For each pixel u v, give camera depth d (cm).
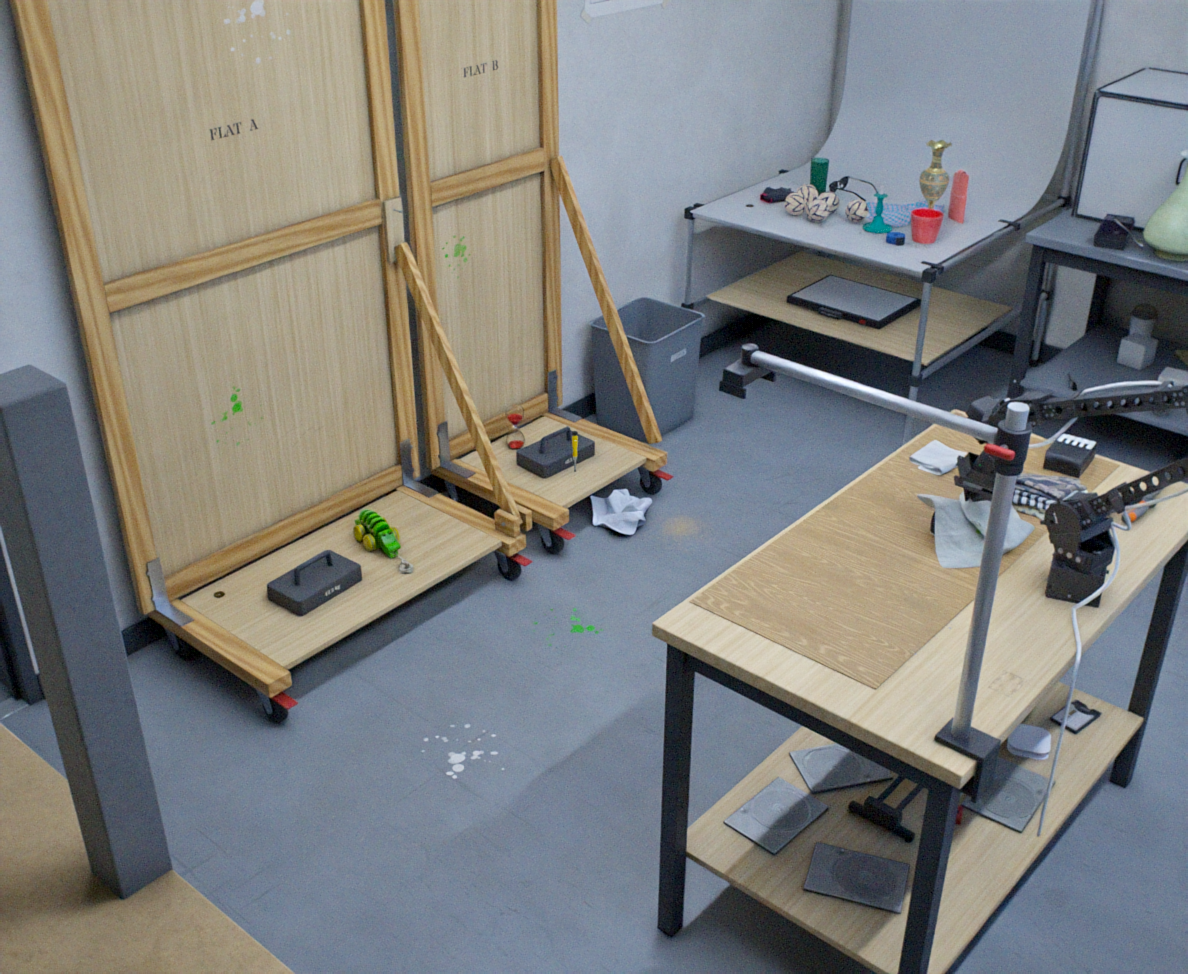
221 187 333.2
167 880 81.1
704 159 494.8
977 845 274.3
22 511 66.2
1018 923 284.6
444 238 397.7
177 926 78.1
